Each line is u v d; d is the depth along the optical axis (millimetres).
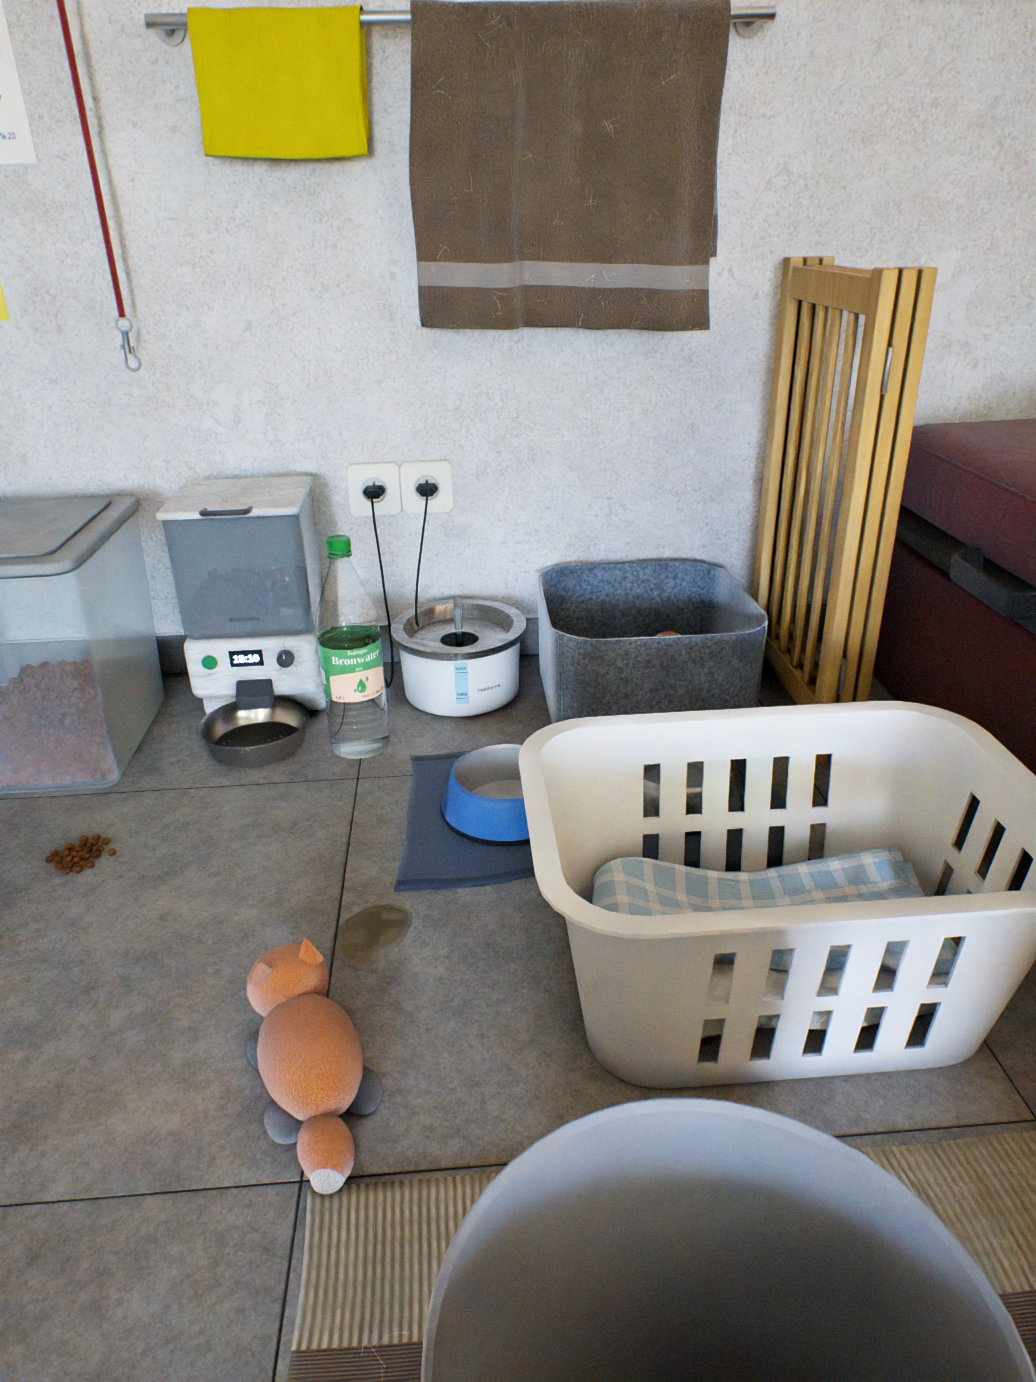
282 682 1382
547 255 1297
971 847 907
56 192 1283
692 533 1569
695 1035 779
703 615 1592
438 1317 396
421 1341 639
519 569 1574
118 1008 924
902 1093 816
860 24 1267
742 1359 547
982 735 921
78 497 1388
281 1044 801
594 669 1312
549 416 1466
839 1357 498
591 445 1491
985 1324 398
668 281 1307
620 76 1202
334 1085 776
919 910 695
